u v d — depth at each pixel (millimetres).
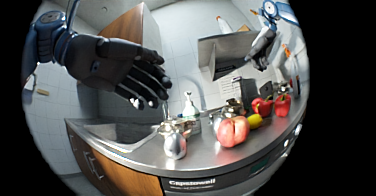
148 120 774
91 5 743
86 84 124
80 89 894
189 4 964
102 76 147
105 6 881
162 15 1069
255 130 146
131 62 187
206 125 406
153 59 194
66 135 457
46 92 344
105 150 194
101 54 116
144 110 828
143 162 157
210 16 812
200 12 871
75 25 779
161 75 197
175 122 273
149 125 638
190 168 117
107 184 169
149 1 1032
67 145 393
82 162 289
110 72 157
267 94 317
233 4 723
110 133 666
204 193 76
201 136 283
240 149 112
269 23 111
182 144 174
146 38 576
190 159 153
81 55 90
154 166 140
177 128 254
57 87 533
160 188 121
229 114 278
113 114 964
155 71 206
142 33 531
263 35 170
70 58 77
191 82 736
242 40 363
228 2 757
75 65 87
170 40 914
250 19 574
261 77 493
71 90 746
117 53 131
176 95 756
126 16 676
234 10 707
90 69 116
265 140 75
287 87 135
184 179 117
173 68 822
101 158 214
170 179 127
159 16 1083
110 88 174
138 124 690
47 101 340
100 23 1161
